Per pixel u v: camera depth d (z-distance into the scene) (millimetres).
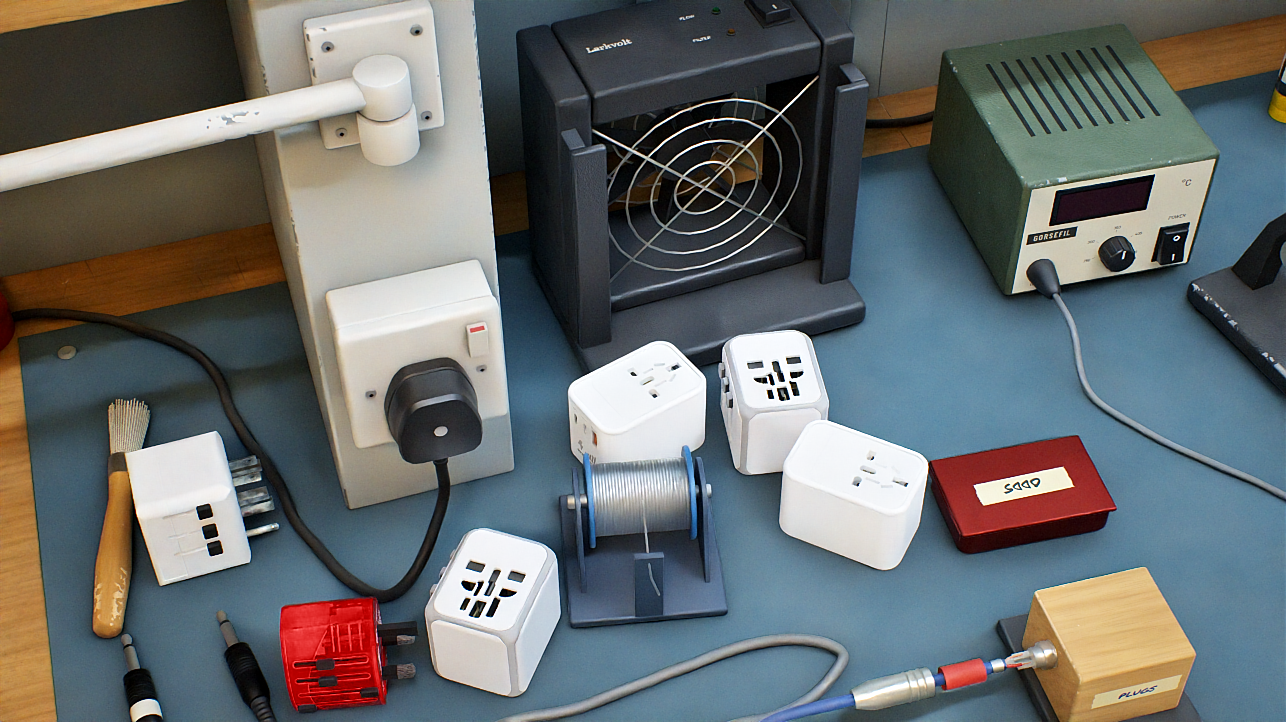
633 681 971
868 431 1106
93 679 981
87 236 1212
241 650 976
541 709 959
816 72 1080
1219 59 1380
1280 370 1116
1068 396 1126
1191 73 1368
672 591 1011
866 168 1287
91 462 1093
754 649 990
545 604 966
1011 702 966
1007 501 1037
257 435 1107
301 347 1162
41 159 785
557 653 991
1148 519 1056
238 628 1004
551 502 1068
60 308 1192
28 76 1114
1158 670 915
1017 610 1009
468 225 938
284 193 898
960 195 1224
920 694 914
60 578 1030
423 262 946
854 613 1009
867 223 1244
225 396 1122
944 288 1197
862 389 1132
